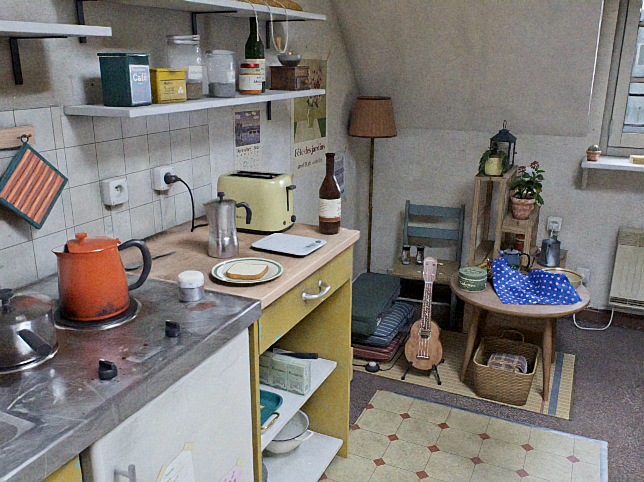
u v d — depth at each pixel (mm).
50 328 1132
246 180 1889
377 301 2955
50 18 1472
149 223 1894
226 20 2146
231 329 1299
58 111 1519
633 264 3112
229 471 1405
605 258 3283
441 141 3497
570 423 2450
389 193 3724
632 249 3094
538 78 2930
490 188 3391
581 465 2195
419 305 3617
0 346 1059
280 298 1547
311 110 2872
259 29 2356
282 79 2331
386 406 2563
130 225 1816
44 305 1128
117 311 1289
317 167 3020
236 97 1910
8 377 1060
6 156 1401
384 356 2882
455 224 3596
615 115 3121
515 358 2693
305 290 1685
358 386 2721
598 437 2360
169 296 1424
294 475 2024
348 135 3349
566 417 2482
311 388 1959
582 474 2148
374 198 3777
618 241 3133
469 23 2786
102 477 1007
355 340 2909
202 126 2083
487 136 3377
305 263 1655
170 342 1194
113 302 1277
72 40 1541
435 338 2720
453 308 3283
